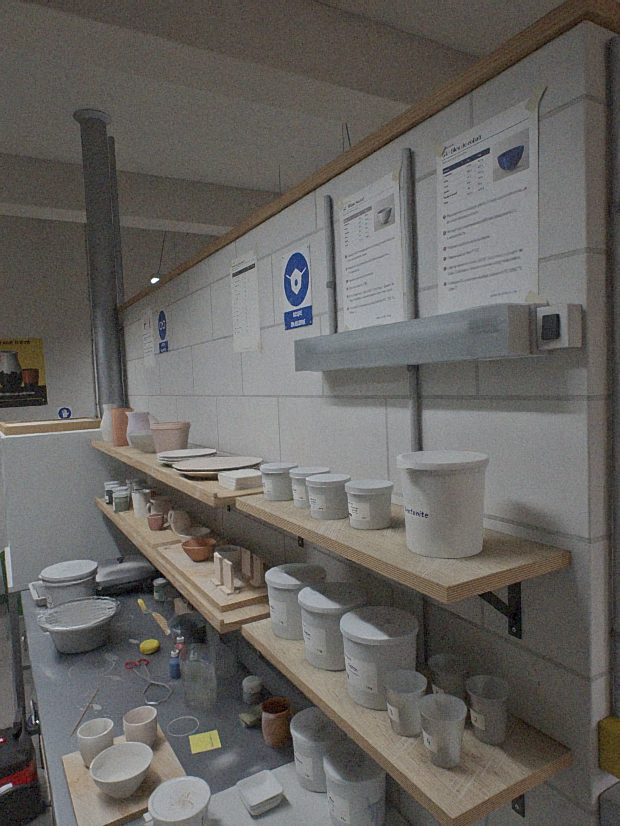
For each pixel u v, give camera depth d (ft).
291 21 7.344
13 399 16.018
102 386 10.612
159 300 8.472
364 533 3.075
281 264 4.965
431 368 3.377
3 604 16.016
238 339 5.917
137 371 10.042
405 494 2.708
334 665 3.517
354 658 3.117
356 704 3.152
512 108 2.742
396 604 3.842
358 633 3.100
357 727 2.944
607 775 2.682
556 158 2.560
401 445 3.677
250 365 5.702
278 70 7.292
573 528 2.615
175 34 6.600
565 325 2.469
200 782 3.932
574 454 2.584
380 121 8.860
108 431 9.007
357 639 3.070
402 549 2.761
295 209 4.680
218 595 4.714
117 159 12.453
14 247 15.896
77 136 11.244
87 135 10.303
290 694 5.262
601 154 2.487
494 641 3.089
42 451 9.091
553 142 2.567
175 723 5.223
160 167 13.008
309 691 3.353
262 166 13.205
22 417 16.153
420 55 8.428
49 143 11.508
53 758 4.797
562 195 2.546
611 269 2.519
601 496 2.578
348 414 4.198
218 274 6.297
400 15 7.906
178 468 5.103
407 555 2.665
